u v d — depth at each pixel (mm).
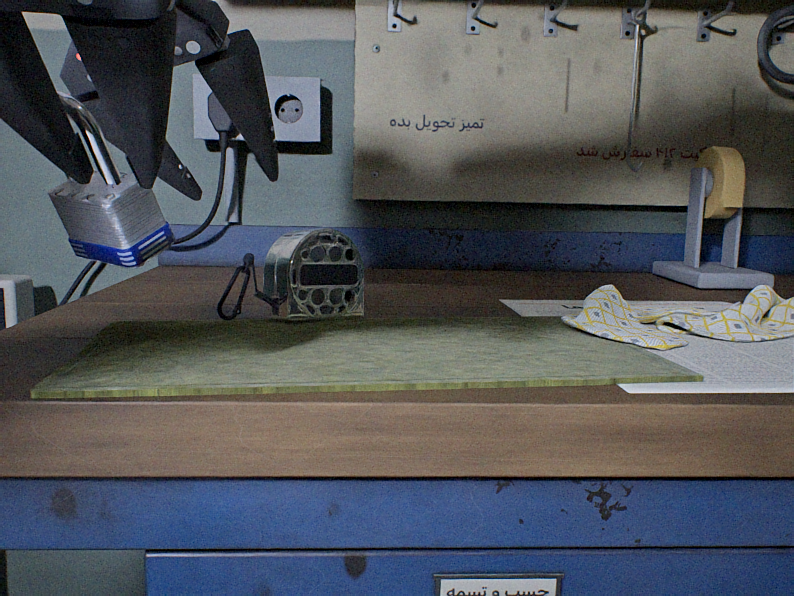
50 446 409
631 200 1048
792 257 1093
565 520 444
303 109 987
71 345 540
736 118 1037
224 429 413
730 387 461
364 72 1002
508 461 424
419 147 1021
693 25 1014
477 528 442
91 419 408
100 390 413
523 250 1070
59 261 1051
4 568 1119
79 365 466
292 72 1027
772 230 1097
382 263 1063
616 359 512
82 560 1123
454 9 995
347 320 637
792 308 644
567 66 1014
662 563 456
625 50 1015
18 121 316
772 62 978
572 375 468
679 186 1048
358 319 643
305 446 417
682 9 1010
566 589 456
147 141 323
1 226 1039
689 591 460
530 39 1006
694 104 1031
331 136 1043
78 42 270
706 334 601
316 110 988
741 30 1018
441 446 421
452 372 469
